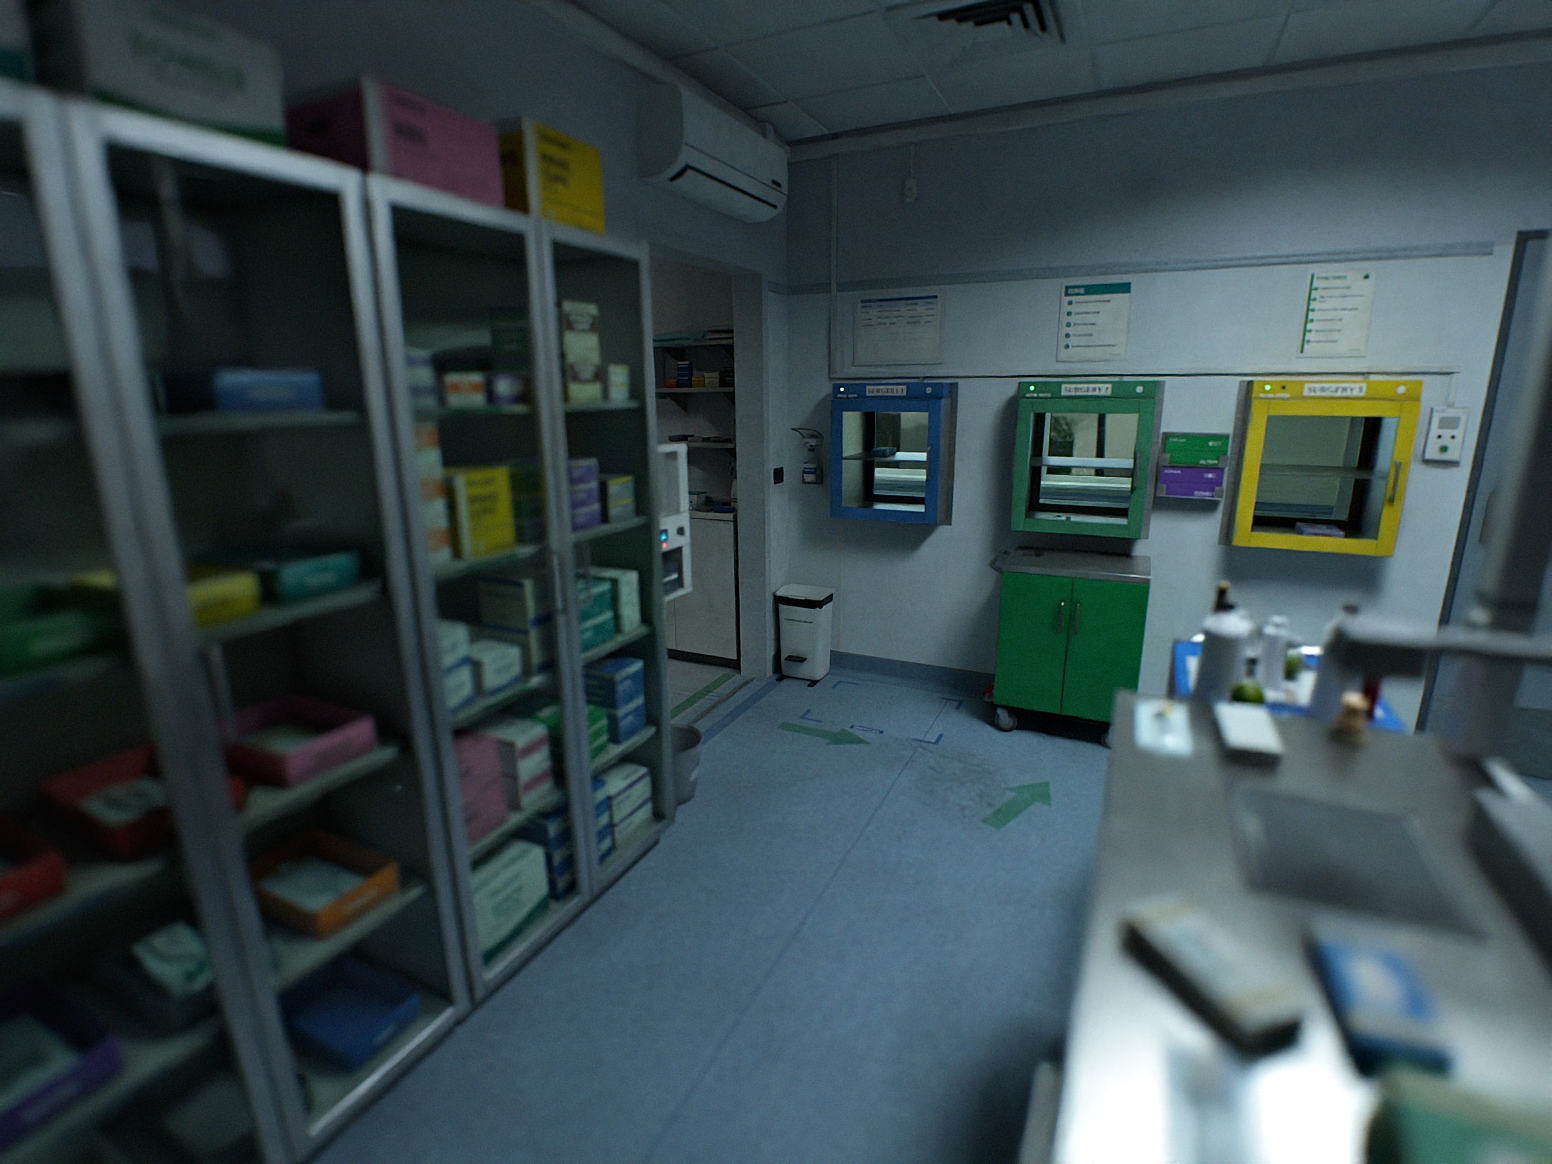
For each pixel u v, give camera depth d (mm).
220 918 1261
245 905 1298
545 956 2119
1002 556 3725
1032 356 3454
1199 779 1269
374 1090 1577
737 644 4220
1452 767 1288
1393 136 2720
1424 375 2842
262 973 1336
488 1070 1755
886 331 3715
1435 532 2937
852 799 2924
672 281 4182
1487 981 819
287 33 1597
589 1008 1937
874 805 2880
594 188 2019
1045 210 3292
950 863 2520
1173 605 3429
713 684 4083
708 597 4210
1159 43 2644
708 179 2808
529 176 1803
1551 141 2533
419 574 1560
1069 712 3290
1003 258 3413
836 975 2041
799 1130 1605
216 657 1181
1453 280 2739
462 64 2004
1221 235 3029
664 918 2272
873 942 2162
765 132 3427
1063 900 2326
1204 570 3339
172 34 1141
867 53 2733
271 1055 1363
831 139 3627
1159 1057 739
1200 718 1502
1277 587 3227
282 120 1307
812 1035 1848
